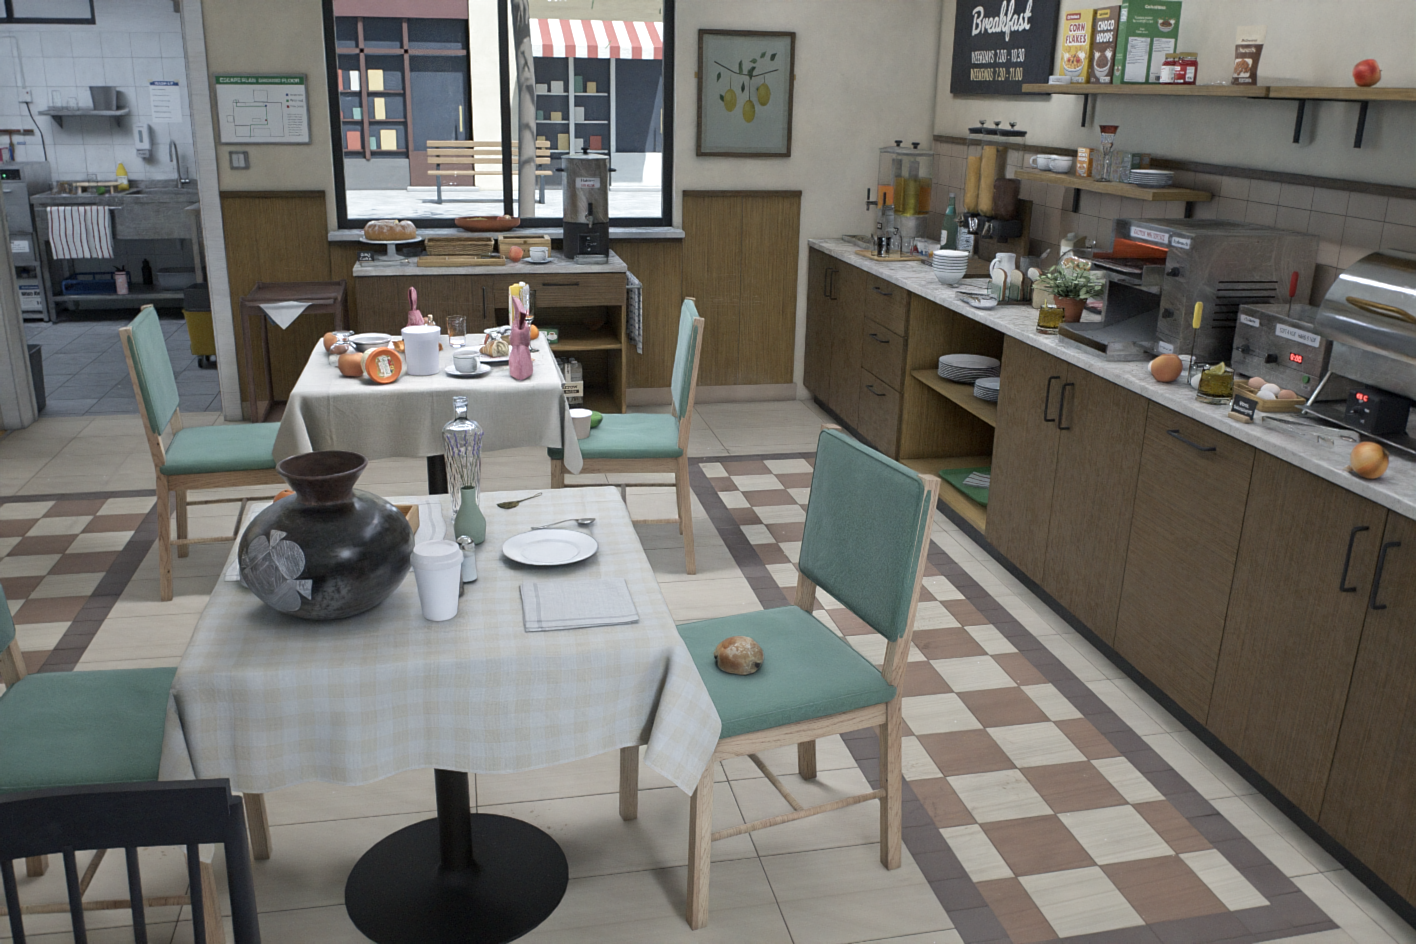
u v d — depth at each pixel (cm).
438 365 374.4
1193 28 393.2
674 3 574.0
